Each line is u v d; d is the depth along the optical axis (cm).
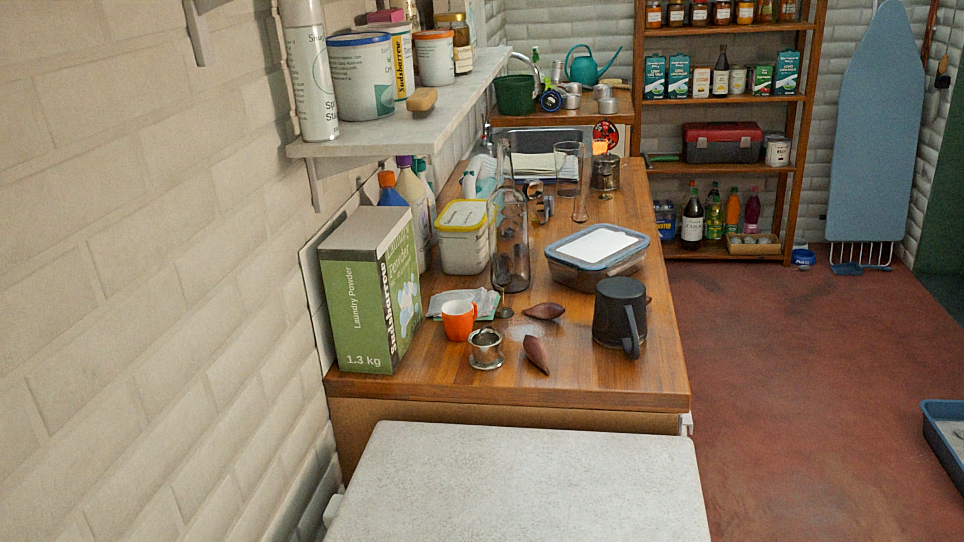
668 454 101.4
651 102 314.7
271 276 97.3
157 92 71.3
